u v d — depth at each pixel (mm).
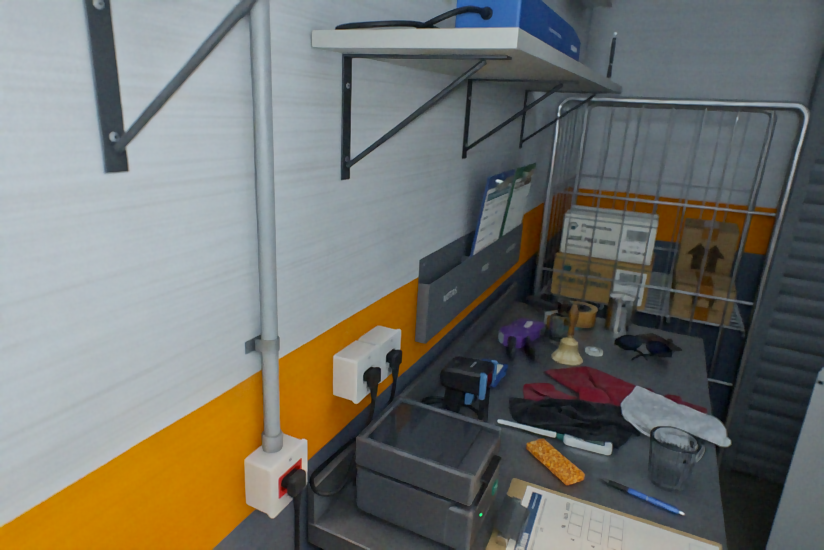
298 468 722
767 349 2321
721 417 2531
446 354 1289
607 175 2489
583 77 948
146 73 467
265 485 677
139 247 491
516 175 1485
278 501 690
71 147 421
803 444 1721
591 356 1478
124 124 457
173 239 523
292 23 624
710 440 1109
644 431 1125
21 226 398
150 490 553
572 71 845
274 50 605
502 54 623
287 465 694
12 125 382
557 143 1853
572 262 1970
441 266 1200
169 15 478
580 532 851
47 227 415
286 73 629
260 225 609
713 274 1979
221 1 527
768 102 1568
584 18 2215
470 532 784
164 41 478
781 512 1802
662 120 2338
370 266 900
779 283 2223
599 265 1930
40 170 403
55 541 468
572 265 1972
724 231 1930
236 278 612
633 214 1995
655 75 2308
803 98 2111
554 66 749
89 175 437
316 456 847
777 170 2203
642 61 2317
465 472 765
